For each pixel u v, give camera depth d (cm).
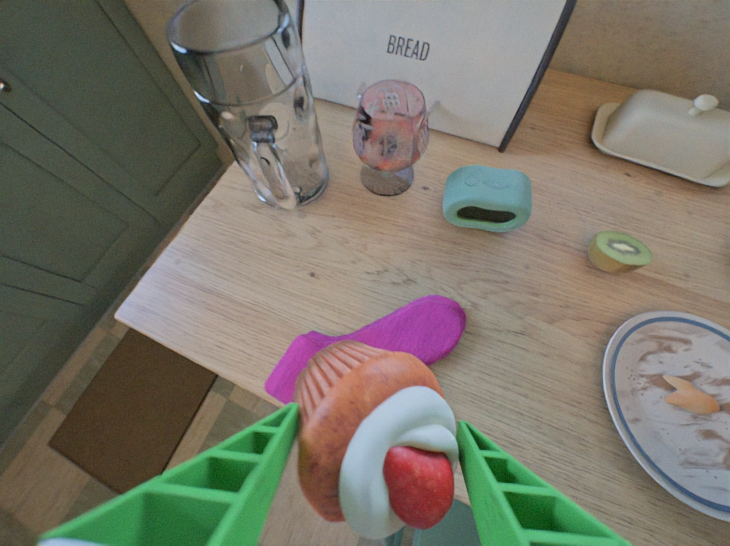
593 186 37.9
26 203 72.4
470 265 33.8
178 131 104.6
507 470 9.1
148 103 91.3
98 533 6.1
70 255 86.3
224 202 38.9
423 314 29.9
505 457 9.1
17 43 61.0
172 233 124.2
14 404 90.5
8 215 70.0
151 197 103.4
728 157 33.7
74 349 102.8
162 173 104.8
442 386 28.5
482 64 34.2
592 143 41.1
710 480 23.6
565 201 37.1
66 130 74.0
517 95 34.7
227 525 6.1
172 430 91.8
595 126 40.3
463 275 33.3
